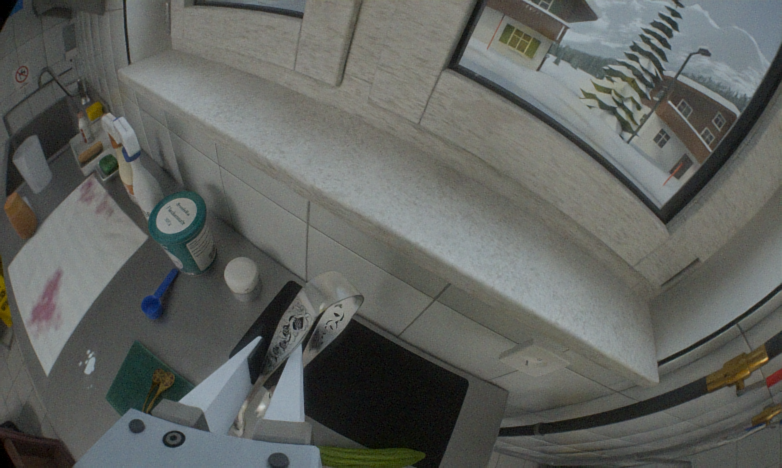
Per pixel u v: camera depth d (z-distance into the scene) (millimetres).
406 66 268
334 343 419
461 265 248
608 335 255
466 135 298
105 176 399
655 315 307
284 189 324
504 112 261
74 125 596
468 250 263
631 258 292
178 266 359
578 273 306
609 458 537
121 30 232
